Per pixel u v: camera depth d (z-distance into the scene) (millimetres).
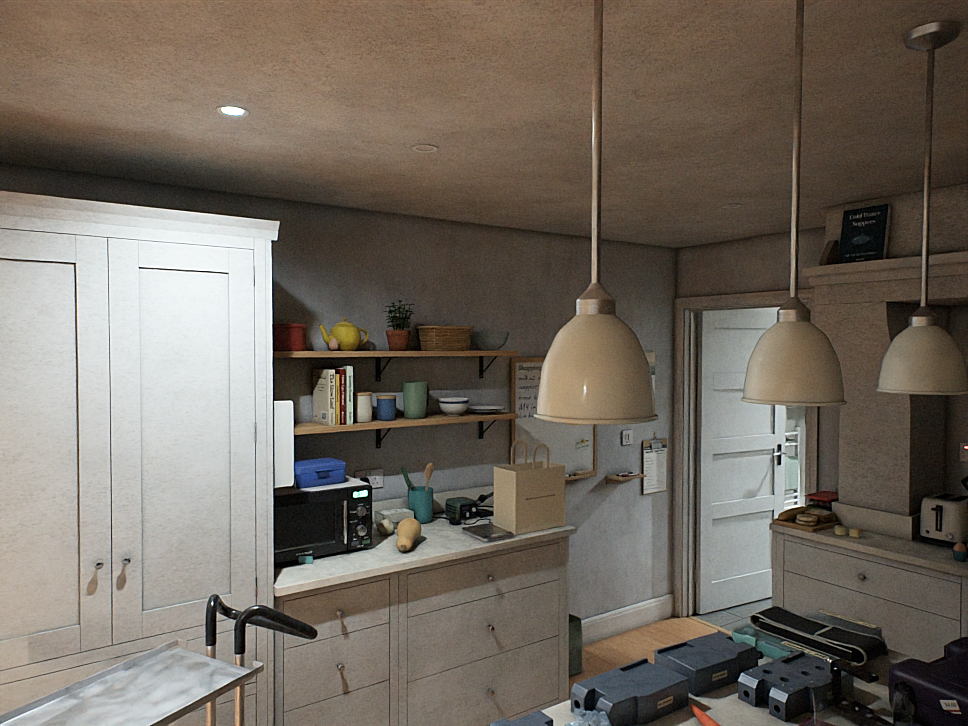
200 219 2266
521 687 3128
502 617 3058
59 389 2077
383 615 2722
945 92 1776
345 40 1463
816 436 3770
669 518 4558
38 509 2055
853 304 3041
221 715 2361
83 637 2123
